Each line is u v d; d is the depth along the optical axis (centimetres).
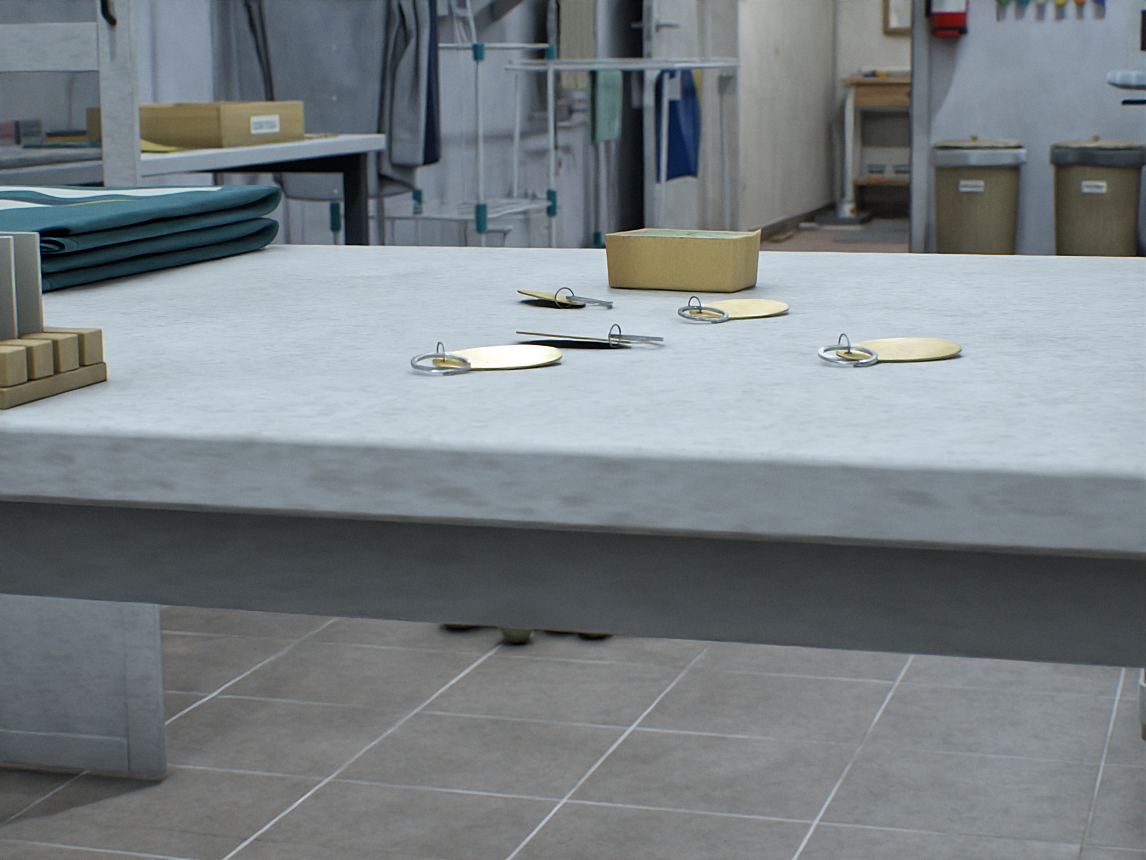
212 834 273.6
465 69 704.1
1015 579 75.4
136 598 85.4
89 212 140.2
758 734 311.8
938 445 74.4
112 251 133.8
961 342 100.9
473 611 81.4
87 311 117.8
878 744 306.5
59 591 86.3
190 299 123.1
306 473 78.3
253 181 558.4
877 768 296.1
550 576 80.3
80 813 281.7
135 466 80.2
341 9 531.8
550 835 272.2
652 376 91.2
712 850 266.3
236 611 385.0
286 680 341.7
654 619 79.4
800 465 73.1
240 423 80.6
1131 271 132.8
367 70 529.1
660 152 684.3
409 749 306.9
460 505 76.8
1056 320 108.8
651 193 861.6
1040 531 71.1
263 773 297.2
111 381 91.7
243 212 151.8
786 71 1179.0
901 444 74.7
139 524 84.8
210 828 275.8
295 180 537.8
